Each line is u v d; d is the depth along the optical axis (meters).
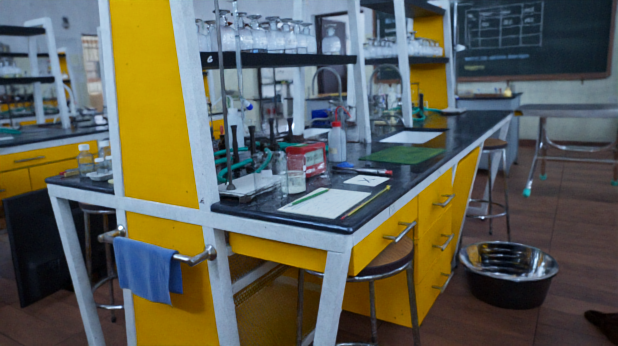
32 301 2.202
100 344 1.548
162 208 1.197
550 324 1.905
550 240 2.799
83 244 2.426
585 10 5.458
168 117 1.130
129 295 1.360
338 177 1.310
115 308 1.747
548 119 5.897
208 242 1.124
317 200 1.074
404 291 1.413
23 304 2.166
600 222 3.070
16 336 2.016
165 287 1.131
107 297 2.334
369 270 1.043
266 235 1.014
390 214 1.118
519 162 5.048
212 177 1.107
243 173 1.425
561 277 2.313
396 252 1.121
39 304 2.297
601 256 2.540
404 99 2.364
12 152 2.531
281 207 1.041
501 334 1.849
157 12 1.083
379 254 1.114
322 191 1.130
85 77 8.799
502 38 6.004
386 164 1.457
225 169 1.356
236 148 1.514
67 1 8.409
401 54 2.328
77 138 2.853
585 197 3.644
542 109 3.602
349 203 1.037
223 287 1.135
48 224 2.261
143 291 1.184
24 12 7.784
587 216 3.199
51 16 8.175
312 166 1.308
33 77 2.993
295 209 1.011
